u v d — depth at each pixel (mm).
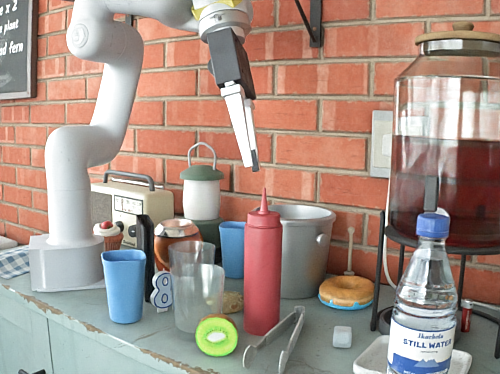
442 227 454
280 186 1047
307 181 1009
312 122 988
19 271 941
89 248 872
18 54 1552
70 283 859
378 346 655
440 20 824
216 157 1033
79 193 869
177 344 668
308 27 928
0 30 1614
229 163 1120
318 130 986
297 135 1011
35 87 1524
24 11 1513
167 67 1195
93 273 883
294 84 1002
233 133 1102
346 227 971
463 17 800
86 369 755
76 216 870
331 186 980
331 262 997
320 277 867
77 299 817
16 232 1701
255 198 1090
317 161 992
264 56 1035
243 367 609
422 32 841
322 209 924
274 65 1026
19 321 867
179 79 1176
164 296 779
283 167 1042
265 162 1064
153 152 1250
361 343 679
